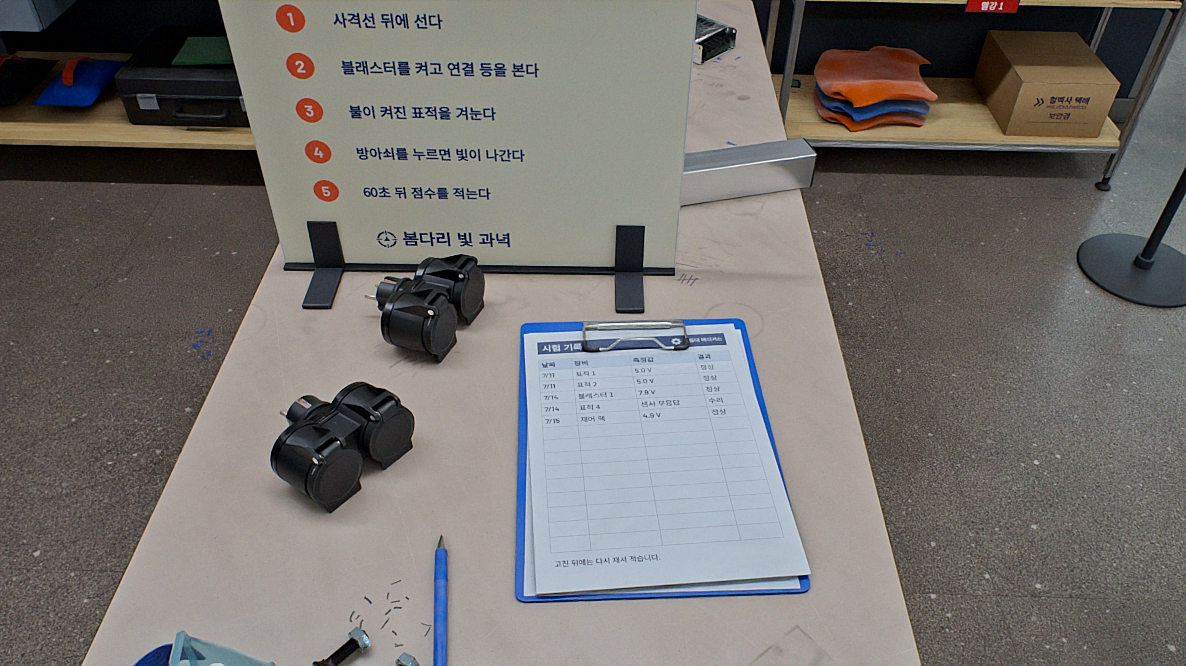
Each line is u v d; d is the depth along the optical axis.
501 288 0.976
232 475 0.785
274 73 0.856
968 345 1.991
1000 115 2.408
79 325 2.004
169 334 1.986
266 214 2.323
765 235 1.053
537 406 0.841
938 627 1.489
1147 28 2.541
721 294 0.973
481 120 0.886
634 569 0.711
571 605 0.697
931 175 2.497
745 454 0.800
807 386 0.873
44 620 1.478
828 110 2.410
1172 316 2.072
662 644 0.674
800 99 2.513
